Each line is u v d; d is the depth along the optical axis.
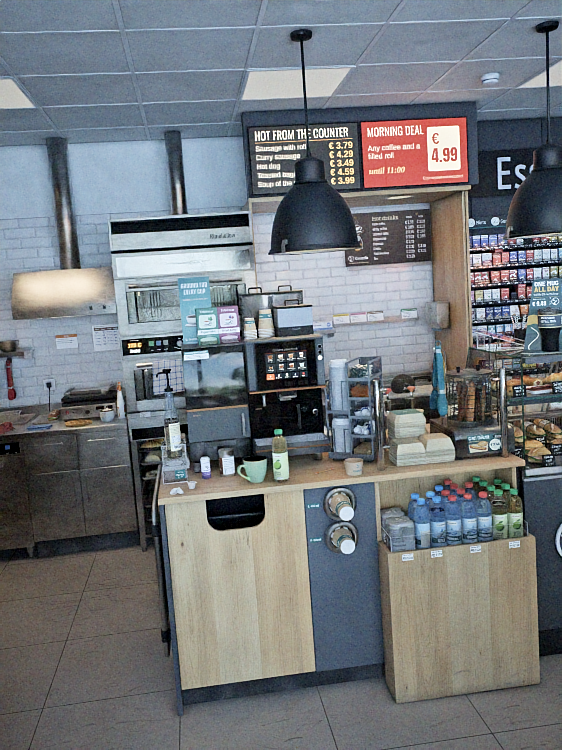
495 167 5.499
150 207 5.344
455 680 2.940
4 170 5.181
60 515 4.811
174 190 5.086
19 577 4.557
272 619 2.969
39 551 4.896
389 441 3.304
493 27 3.388
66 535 4.832
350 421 3.151
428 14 3.152
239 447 3.184
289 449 3.056
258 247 5.487
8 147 5.166
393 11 3.085
